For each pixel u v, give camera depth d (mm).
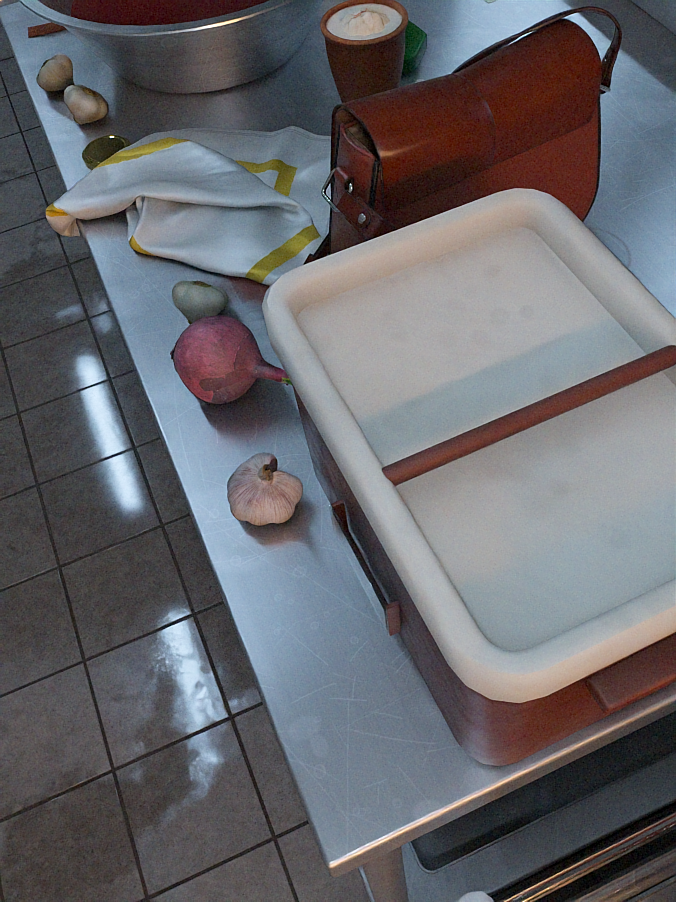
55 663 1535
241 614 629
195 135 963
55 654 1545
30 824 1381
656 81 956
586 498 470
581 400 486
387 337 549
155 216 869
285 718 582
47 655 1545
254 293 817
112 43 921
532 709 454
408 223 696
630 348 527
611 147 897
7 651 1556
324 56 1039
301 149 934
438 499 477
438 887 1083
